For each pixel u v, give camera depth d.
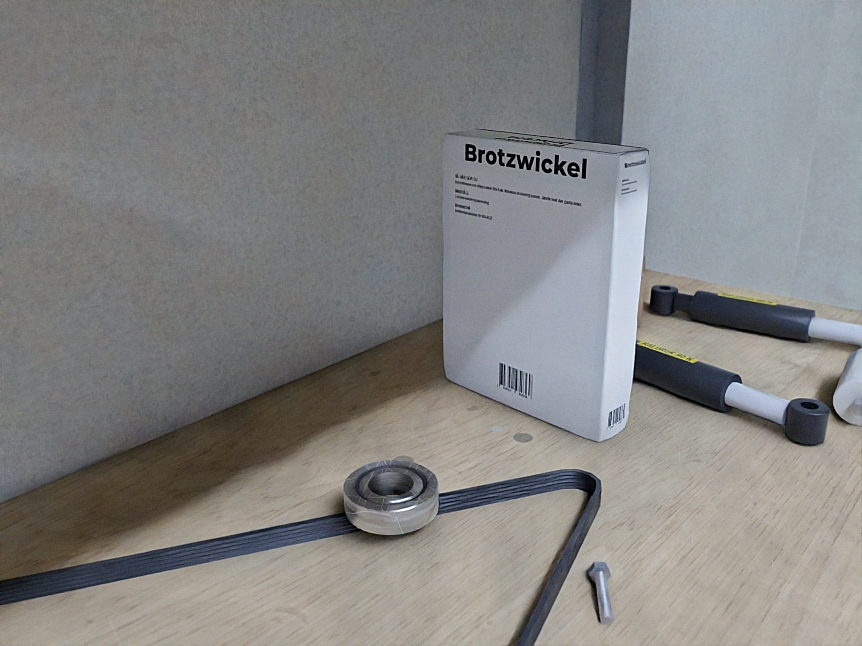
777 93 1.342
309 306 0.639
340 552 0.429
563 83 0.845
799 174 1.529
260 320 0.604
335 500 0.475
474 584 0.404
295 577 0.410
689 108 1.094
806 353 0.677
